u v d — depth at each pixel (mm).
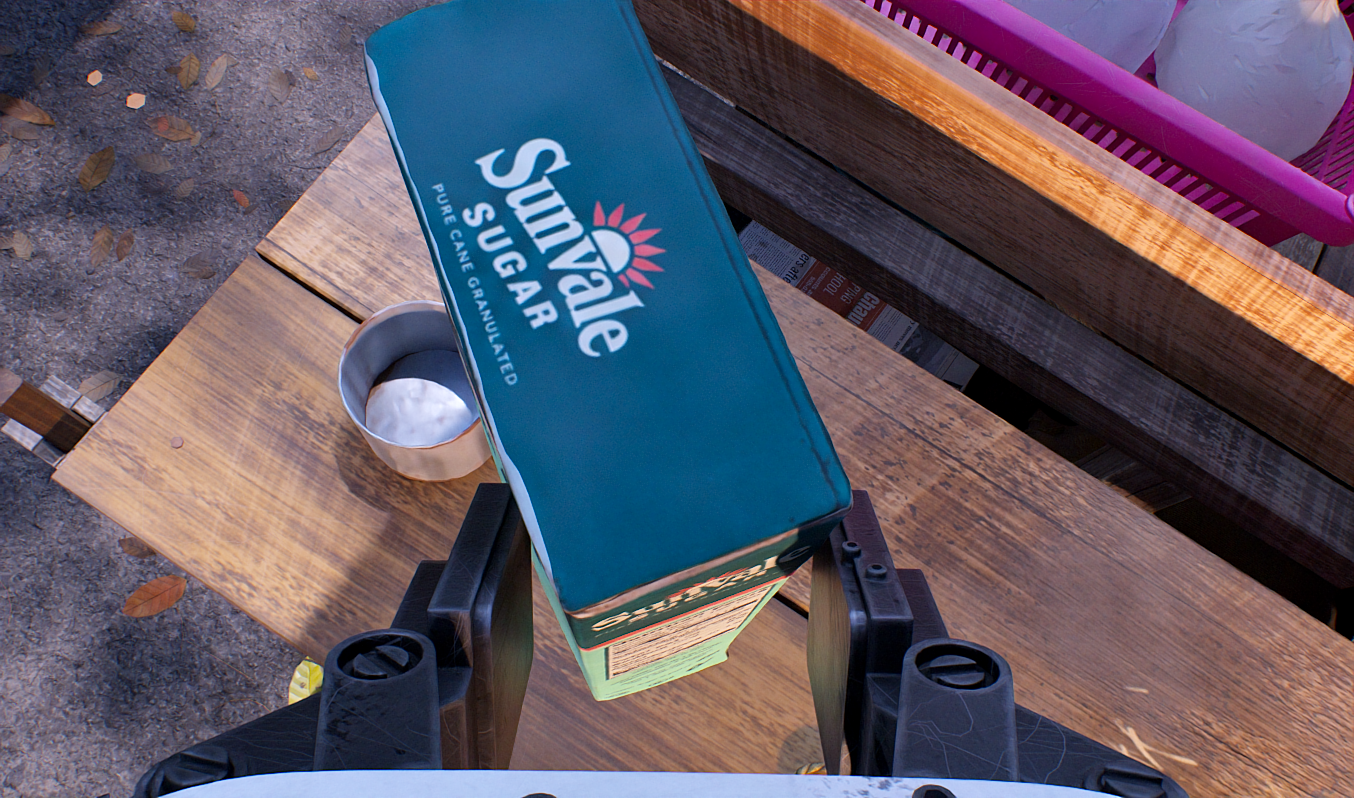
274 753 120
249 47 1780
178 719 1488
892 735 130
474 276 148
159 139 1721
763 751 581
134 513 585
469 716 134
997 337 827
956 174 776
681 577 139
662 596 145
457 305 147
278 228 638
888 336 1639
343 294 630
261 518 591
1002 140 719
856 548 147
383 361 604
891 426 639
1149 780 117
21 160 1690
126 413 599
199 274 1663
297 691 1510
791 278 1652
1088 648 613
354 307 628
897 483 629
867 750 134
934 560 619
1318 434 788
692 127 852
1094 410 833
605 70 158
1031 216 767
